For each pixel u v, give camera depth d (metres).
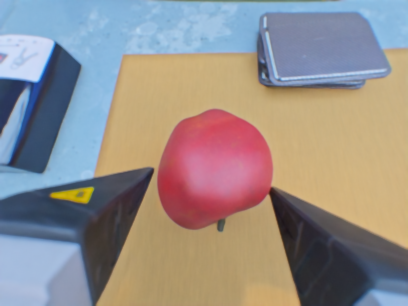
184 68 0.165
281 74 0.132
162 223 0.122
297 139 0.136
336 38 0.140
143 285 0.111
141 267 0.115
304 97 0.148
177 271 0.113
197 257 0.115
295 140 0.136
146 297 0.109
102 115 0.154
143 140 0.144
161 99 0.155
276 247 0.113
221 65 0.163
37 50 0.141
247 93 0.152
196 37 0.177
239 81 0.156
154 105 0.154
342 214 0.118
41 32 0.191
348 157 0.130
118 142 0.144
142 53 0.175
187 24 0.184
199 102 0.152
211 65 0.164
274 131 0.140
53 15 0.199
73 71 0.163
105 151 0.142
